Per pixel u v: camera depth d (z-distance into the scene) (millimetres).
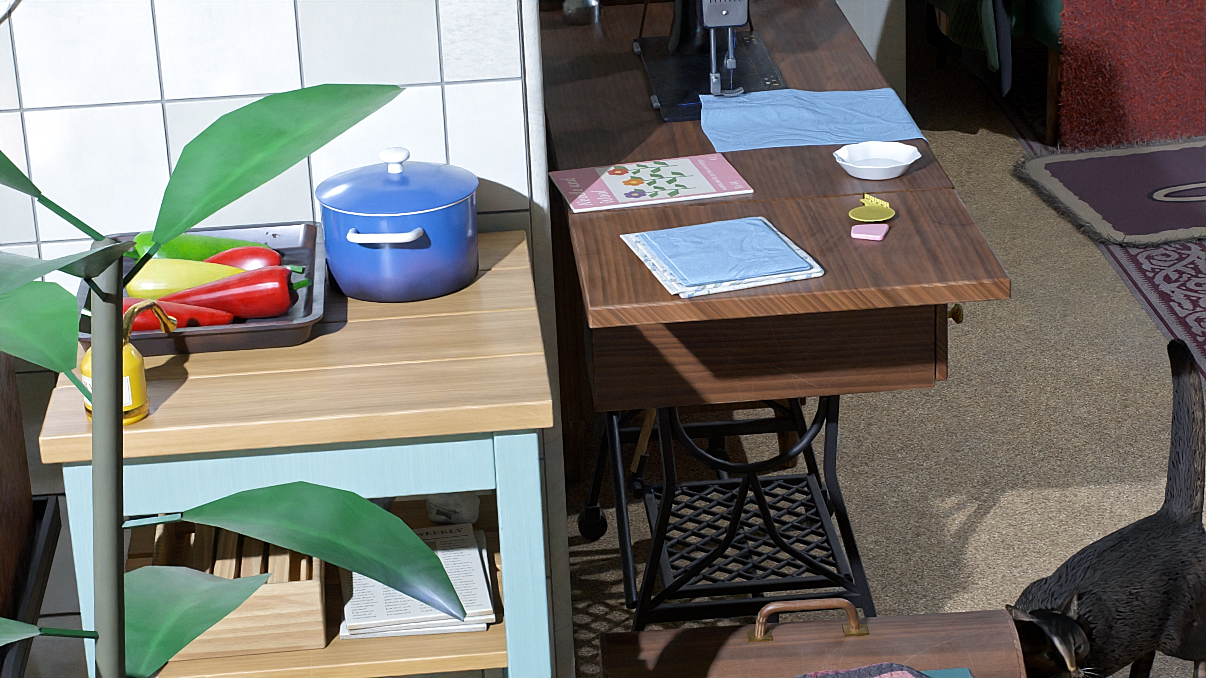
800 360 3197
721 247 2919
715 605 3499
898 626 3142
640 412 4230
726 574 3961
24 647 2620
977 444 4355
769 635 3130
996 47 5726
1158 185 5477
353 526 1406
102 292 1353
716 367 3191
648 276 2896
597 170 3228
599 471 4049
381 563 1390
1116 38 5677
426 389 2598
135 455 2545
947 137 5875
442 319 2771
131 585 1548
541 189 3034
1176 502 3482
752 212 3073
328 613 2818
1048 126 5761
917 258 2911
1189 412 3447
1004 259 5149
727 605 3500
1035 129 5881
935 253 2923
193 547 2872
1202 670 3536
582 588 3939
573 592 3929
